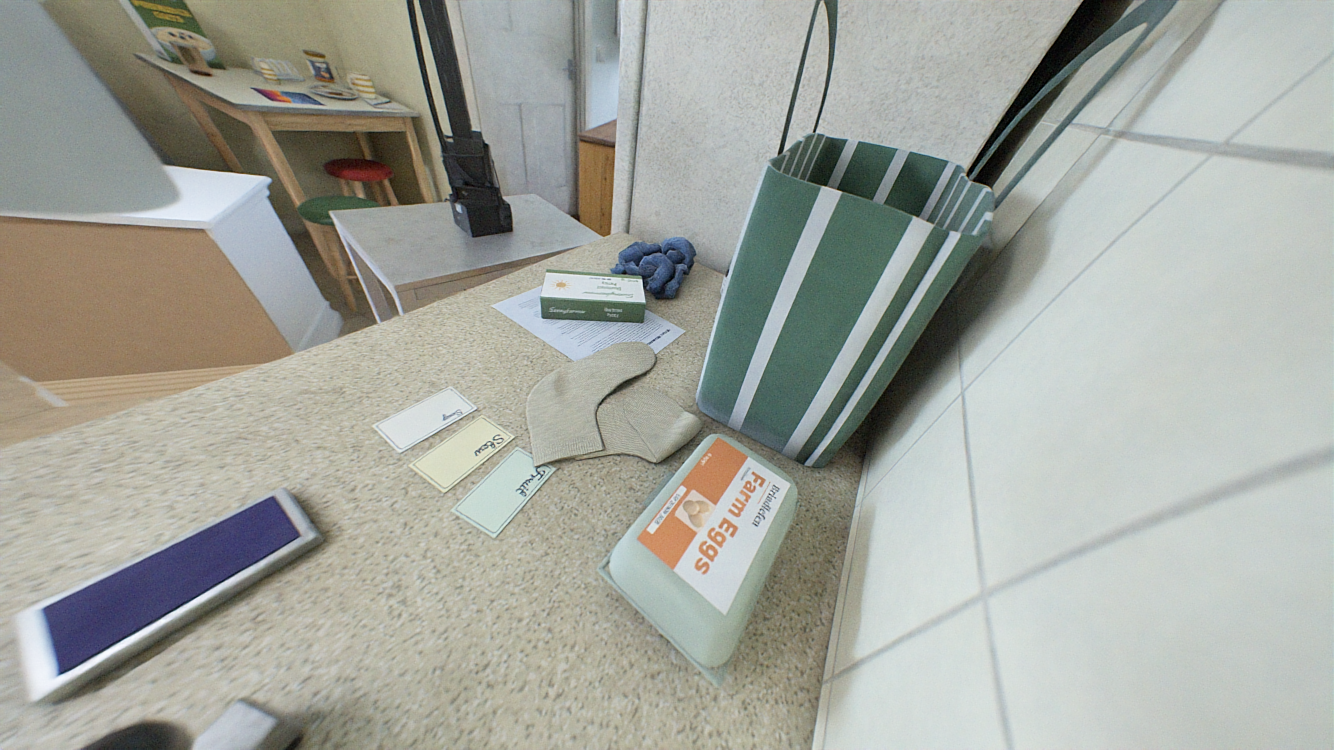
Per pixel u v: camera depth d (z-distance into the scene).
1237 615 0.098
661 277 0.635
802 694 0.268
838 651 0.269
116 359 1.256
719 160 0.685
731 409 0.424
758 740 0.247
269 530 0.282
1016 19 0.451
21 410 1.277
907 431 0.346
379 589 0.274
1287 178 0.146
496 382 0.438
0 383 1.335
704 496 0.292
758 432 0.421
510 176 2.543
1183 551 0.111
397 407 0.391
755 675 0.270
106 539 0.283
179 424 0.348
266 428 0.354
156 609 0.248
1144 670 0.108
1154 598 0.112
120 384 1.301
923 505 0.250
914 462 0.297
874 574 0.270
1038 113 0.541
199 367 1.335
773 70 0.581
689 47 0.625
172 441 0.336
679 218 0.783
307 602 0.265
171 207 1.122
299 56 2.006
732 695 0.260
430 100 0.653
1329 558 0.092
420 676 0.245
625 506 0.348
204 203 1.168
